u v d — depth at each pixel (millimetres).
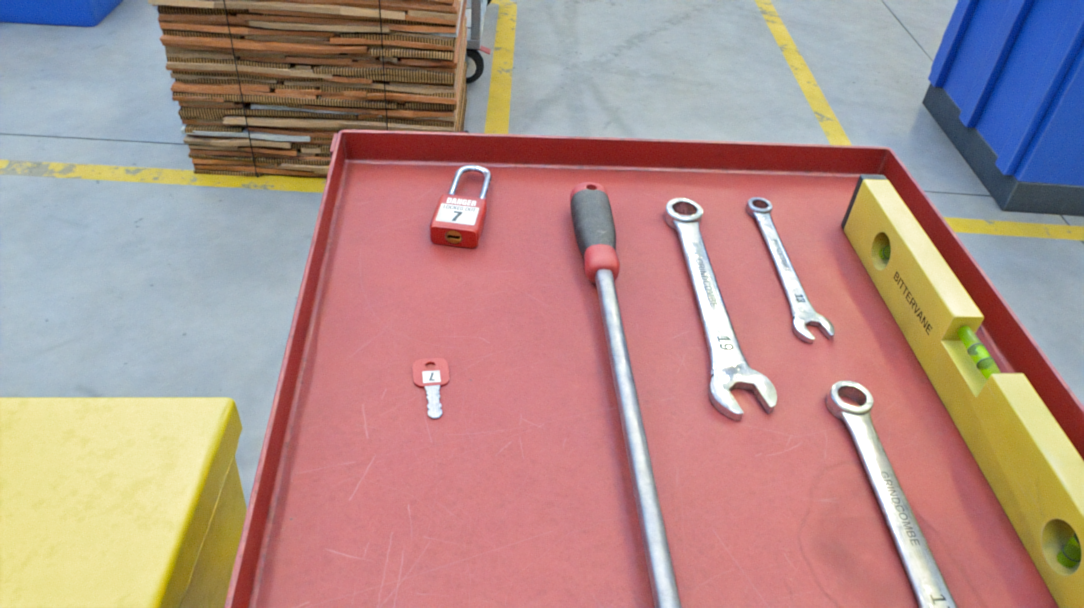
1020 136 2152
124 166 2104
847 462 492
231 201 2024
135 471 918
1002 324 576
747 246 653
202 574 948
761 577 429
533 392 516
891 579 433
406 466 466
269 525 429
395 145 697
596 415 506
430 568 418
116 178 2061
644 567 428
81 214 1939
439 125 2040
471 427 491
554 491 460
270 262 1857
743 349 561
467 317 564
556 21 3039
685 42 2983
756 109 2619
